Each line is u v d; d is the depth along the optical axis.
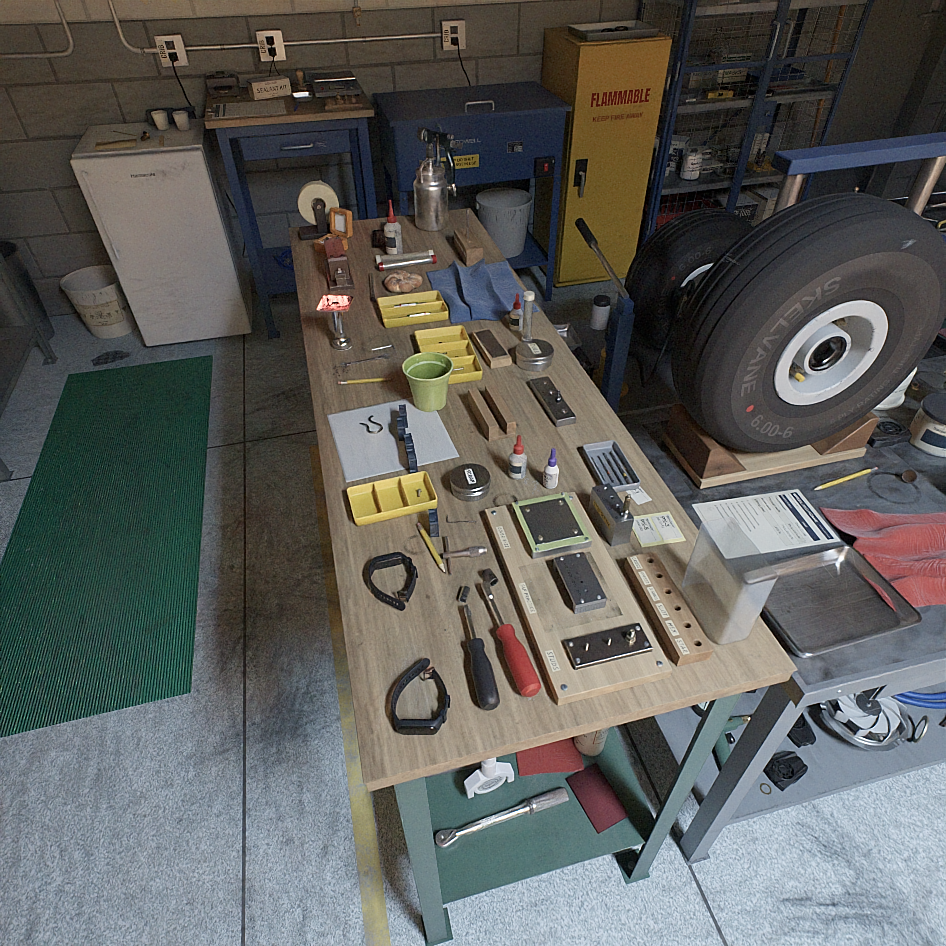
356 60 2.922
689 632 0.831
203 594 2.007
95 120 2.830
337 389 1.282
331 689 1.764
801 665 0.909
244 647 1.865
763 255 0.935
